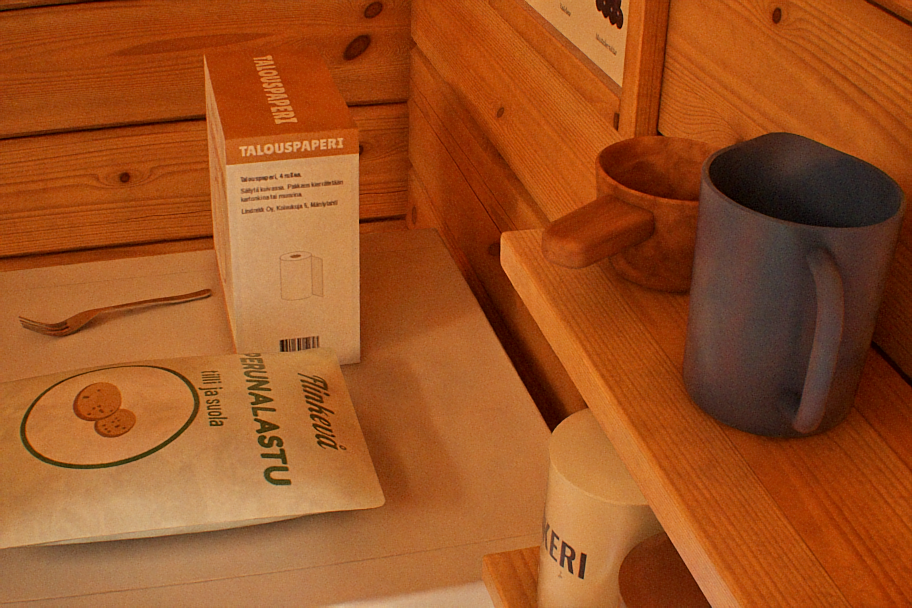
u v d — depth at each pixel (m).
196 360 0.958
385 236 1.303
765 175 0.546
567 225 0.576
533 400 1.163
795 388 0.502
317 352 1.023
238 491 0.840
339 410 0.946
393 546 0.878
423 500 0.926
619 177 0.656
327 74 1.086
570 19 0.935
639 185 0.666
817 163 0.541
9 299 1.158
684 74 0.771
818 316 0.444
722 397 0.519
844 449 0.514
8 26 1.346
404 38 1.500
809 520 0.472
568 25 0.941
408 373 1.077
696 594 0.600
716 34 0.721
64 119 1.424
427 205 1.505
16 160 1.430
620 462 0.680
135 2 1.385
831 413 0.516
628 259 0.622
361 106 1.542
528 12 1.004
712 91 0.736
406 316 1.162
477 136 1.267
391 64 1.512
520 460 0.974
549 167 1.049
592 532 0.682
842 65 0.591
